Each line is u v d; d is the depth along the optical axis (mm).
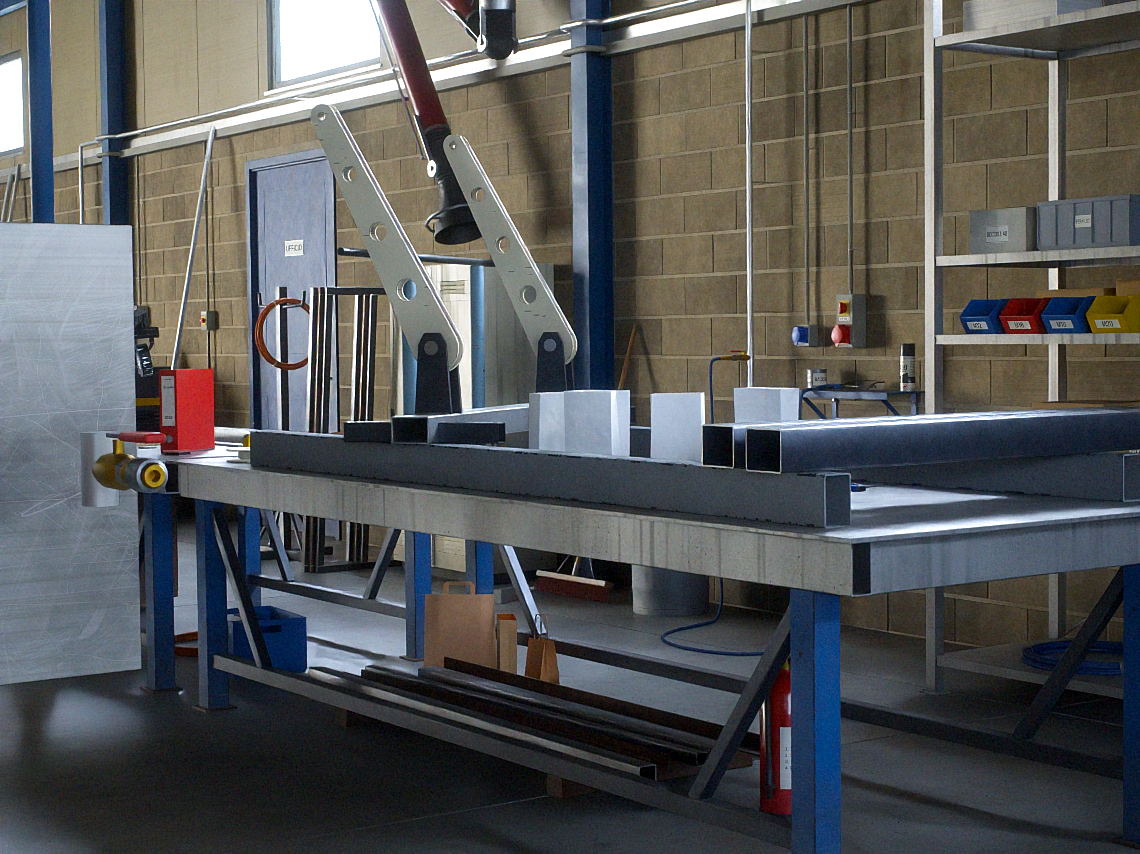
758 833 4456
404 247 5883
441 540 10537
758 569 4400
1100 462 4930
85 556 1817
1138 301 6416
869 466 4487
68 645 1811
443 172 10673
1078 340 6469
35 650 1793
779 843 4397
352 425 5840
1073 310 6738
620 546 4830
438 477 5654
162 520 7268
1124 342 6314
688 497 4697
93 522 1821
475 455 5484
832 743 4297
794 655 4310
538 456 5223
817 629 4261
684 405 5399
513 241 6834
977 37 6789
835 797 4307
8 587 1777
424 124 10793
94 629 1825
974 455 4690
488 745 5397
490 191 6855
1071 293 7044
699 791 4638
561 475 5137
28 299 1779
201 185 13777
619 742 5715
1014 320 6758
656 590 9094
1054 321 6616
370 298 10861
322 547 10892
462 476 5545
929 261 7010
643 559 4754
